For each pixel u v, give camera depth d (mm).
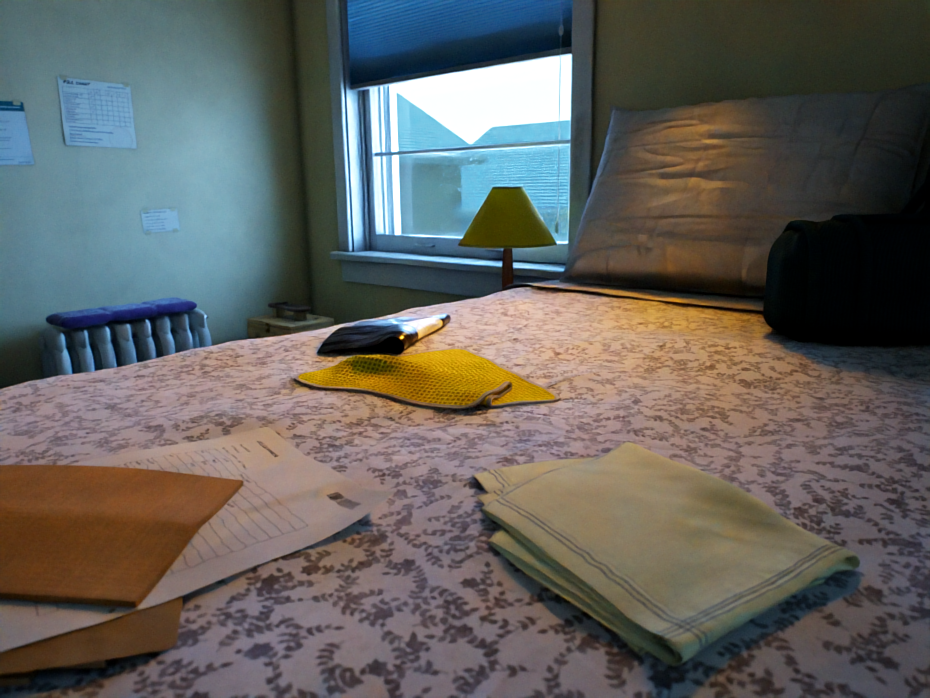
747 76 1532
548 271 1940
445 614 347
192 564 386
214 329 2504
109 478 473
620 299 1291
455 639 328
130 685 295
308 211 2718
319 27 2470
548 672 305
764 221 1220
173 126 2282
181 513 431
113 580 363
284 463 540
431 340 956
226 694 287
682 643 298
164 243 2316
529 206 1844
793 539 392
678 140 1376
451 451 556
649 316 1123
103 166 2132
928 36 1299
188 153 2334
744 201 1246
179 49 2259
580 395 716
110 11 2081
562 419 631
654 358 855
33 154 1981
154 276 2306
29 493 447
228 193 2469
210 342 2272
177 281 2370
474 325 1078
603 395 712
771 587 342
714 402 682
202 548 403
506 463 519
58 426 617
